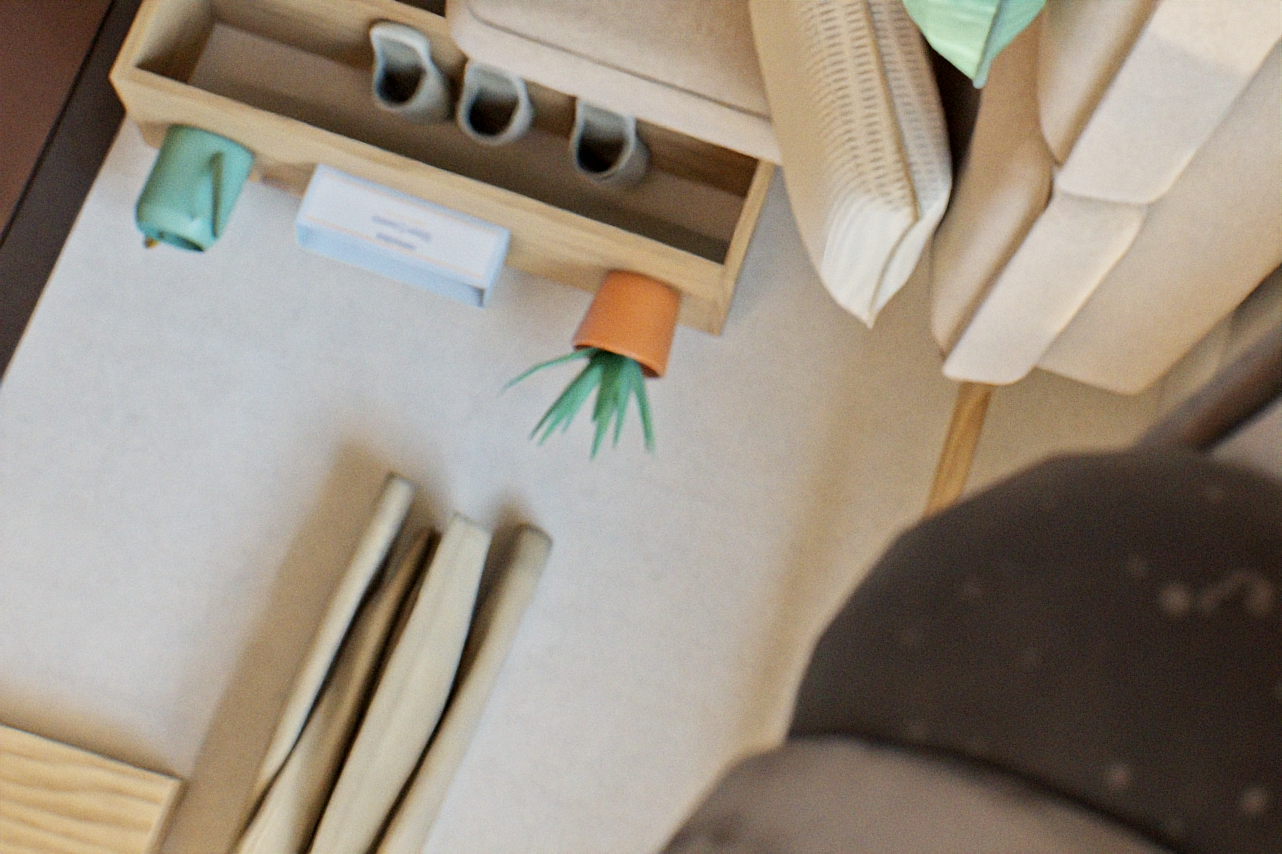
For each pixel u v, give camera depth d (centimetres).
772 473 327.9
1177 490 7.6
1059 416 334.3
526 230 311.2
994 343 228.7
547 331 331.0
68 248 328.4
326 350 327.3
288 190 327.8
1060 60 172.2
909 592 7.5
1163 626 7.1
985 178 204.6
